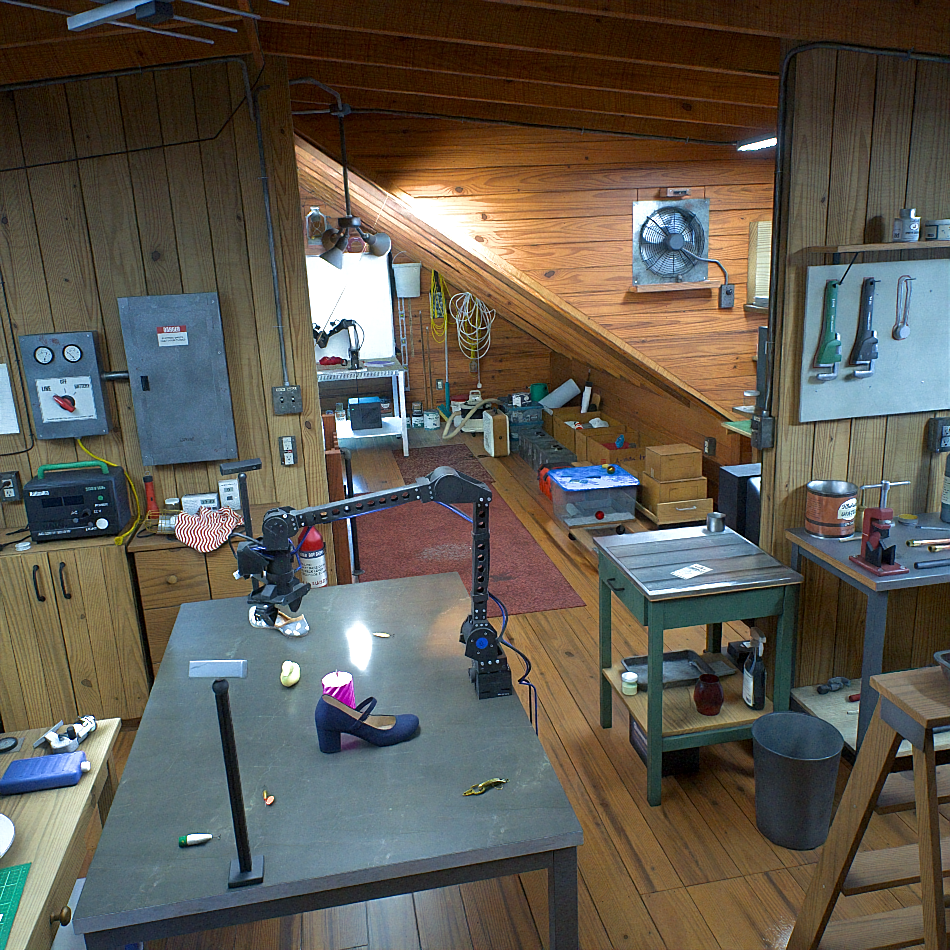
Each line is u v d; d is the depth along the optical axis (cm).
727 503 334.7
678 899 244.2
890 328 275.9
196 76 320.1
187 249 334.9
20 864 161.2
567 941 165.5
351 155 439.7
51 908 157.4
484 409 843.5
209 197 331.5
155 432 338.8
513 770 177.4
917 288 274.0
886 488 247.1
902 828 268.5
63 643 326.6
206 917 148.6
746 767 303.1
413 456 779.2
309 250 860.0
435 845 156.3
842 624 305.9
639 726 308.4
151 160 324.5
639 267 482.5
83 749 199.0
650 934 232.5
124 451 350.4
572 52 273.4
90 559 320.3
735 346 505.8
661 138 425.3
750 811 279.9
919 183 268.6
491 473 710.4
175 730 198.8
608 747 319.0
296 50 300.2
